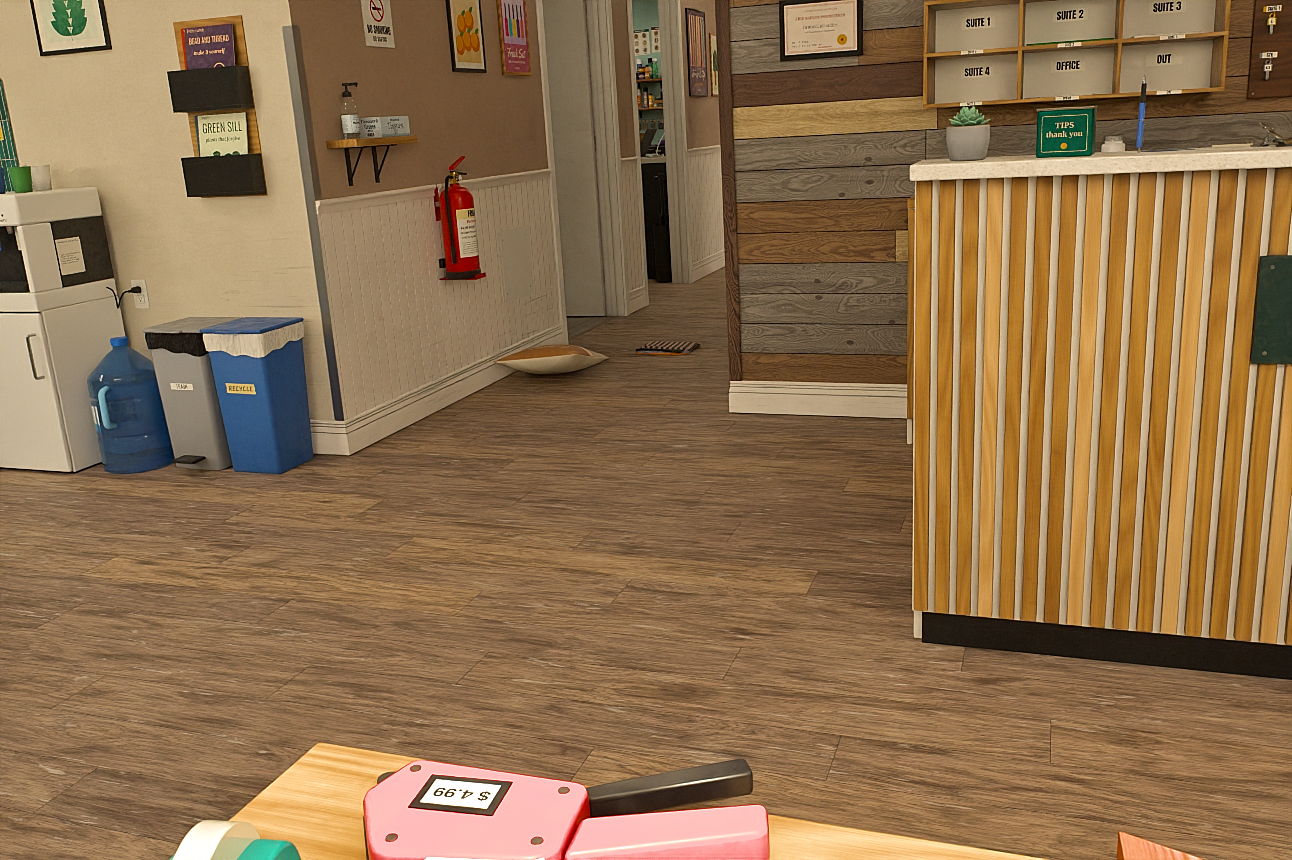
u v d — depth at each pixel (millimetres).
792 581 2841
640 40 12923
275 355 3945
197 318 4191
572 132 6646
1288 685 2211
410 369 4603
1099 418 2212
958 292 2239
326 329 4096
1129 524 2227
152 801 2045
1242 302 2051
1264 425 2094
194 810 2009
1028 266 2181
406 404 4559
